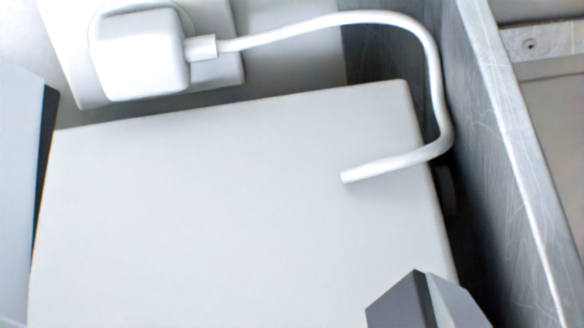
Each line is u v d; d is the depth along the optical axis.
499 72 0.303
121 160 0.395
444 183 0.406
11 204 0.060
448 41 0.360
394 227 0.357
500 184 0.299
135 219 0.373
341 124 0.395
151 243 0.364
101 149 0.400
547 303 0.253
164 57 0.380
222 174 0.384
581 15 0.431
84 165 0.395
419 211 0.361
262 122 0.401
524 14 0.428
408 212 0.362
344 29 0.417
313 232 0.360
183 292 0.347
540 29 0.431
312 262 0.351
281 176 0.380
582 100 0.480
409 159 0.358
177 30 0.379
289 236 0.360
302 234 0.360
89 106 0.431
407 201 0.365
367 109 0.400
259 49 0.427
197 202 0.375
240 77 0.428
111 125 0.409
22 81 0.074
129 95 0.395
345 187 0.373
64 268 0.360
